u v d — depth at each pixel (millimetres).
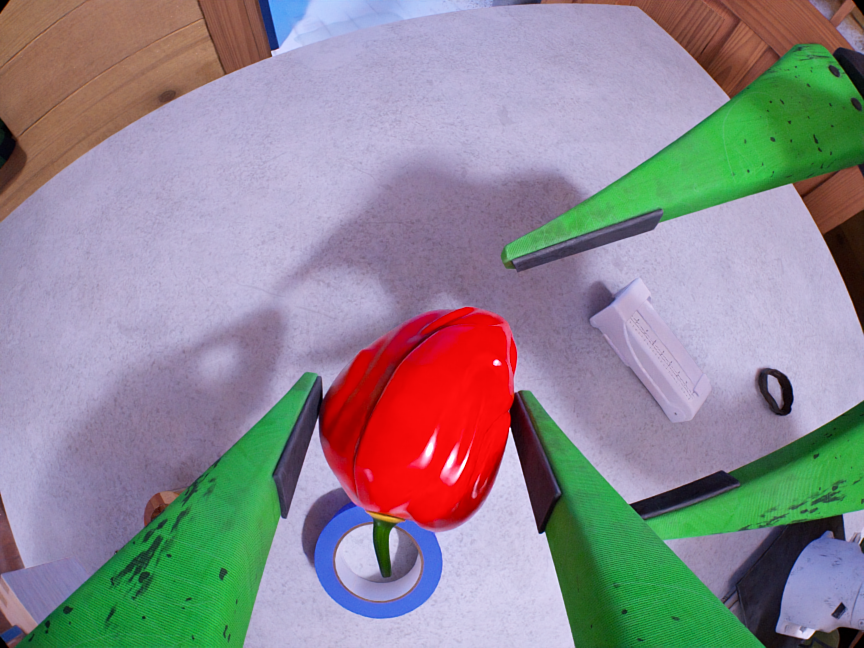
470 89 522
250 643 310
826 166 64
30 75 364
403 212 455
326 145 475
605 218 81
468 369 83
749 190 74
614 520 57
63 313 385
